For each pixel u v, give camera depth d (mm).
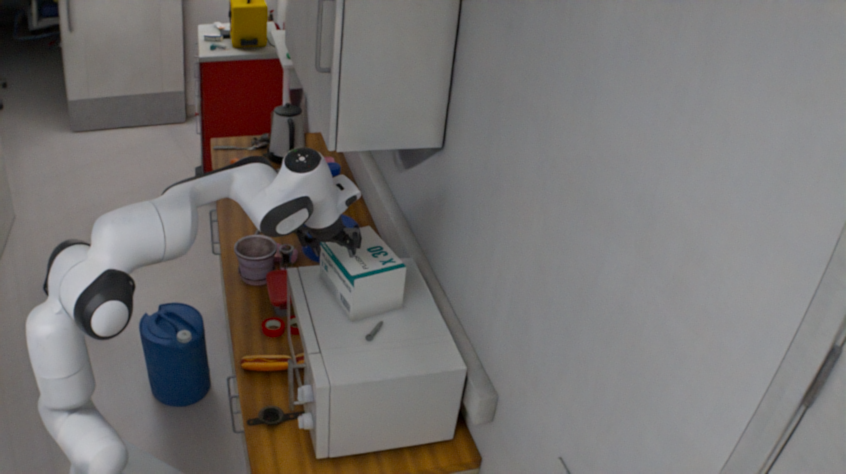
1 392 2838
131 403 2921
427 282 1966
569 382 1286
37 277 3568
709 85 841
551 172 1293
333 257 1748
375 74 1662
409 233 2167
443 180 1874
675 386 968
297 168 1286
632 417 1083
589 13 1100
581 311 1227
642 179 1015
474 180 1664
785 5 684
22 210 4111
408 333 1716
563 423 1318
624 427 1107
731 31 783
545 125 1297
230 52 3899
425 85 1715
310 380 1627
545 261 1348
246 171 1336
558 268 1299
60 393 1116
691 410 932
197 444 2785
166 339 2756
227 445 2803
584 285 1211
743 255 813
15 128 5108
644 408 1049
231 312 2130
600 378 1176
